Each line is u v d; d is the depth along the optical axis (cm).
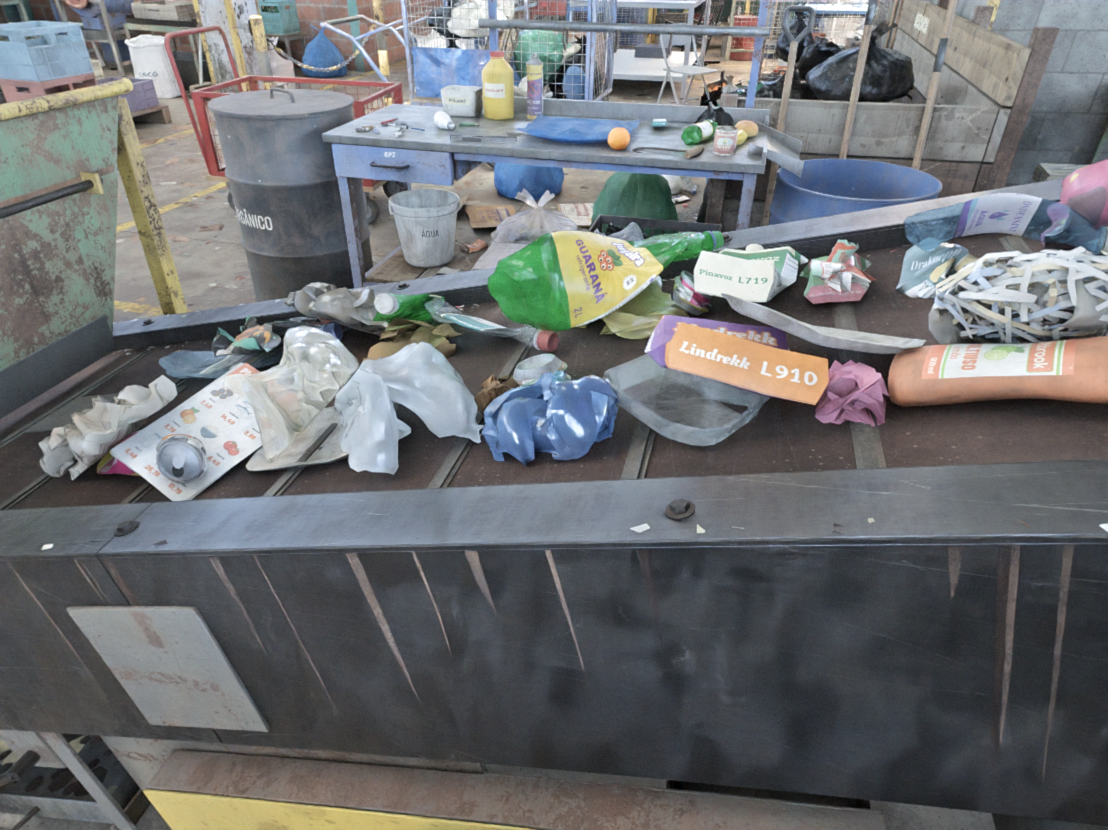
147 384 136.3
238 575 76.3
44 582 85.3
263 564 74.4
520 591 67.4
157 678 89.4
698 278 98.2
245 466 98.0
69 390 143.7
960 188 321.7
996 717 61.2
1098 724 59.0
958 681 60.3
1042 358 66.3
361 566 70.9
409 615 73.0
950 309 71.9
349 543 70.6
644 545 61.0
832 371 74.3
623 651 68.2
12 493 107.8
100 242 151.8
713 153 258.6
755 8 1296.3
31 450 120.8
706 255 97.7
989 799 66.2
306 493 88.0
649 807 81.7
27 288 136.1
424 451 90.2
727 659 65.4
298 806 92.7
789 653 63.2
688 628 64.6
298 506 78.8
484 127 291.9
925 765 66.1
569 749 77.9
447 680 76.9
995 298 67.9
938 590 56.2
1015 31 412.6
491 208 463.1
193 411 103.4
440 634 73.4
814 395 69.7
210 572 77.1
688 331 70.3
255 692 86.9
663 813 80.8
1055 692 58.4
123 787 120.0
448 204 307.6
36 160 136.8
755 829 77.2
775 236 116.4
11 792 130.8
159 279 178.3
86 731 101.6
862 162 291.9
